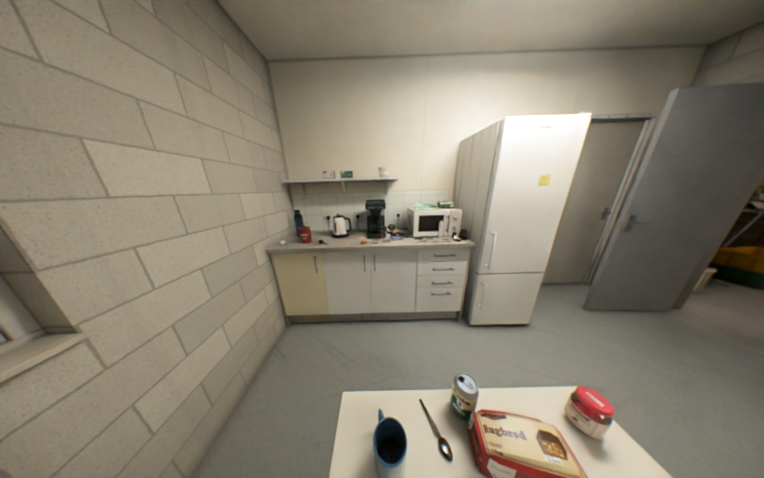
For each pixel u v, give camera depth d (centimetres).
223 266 104.9
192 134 89.3
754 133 128.5
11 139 44.7
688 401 105.8
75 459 52.5
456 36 135.6
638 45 150.6
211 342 96.0
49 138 49.9
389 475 35.1
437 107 166.1
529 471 33.9
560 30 133.3
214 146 101.4
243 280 120.2
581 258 222.4
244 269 121.4
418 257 150.7
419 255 150.1
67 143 52.8
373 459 41.0
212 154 100.0
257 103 140.4
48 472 48.2
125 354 63.5
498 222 132.9
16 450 44.1
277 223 163.6
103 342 58.5
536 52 153.6
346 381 122.9
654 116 168.7
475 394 44.4
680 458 84.3
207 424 92.5
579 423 43.7
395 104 165.2
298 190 189.4
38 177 48.1
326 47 142.1
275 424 101.4
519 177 122.9
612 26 131.3
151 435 70.0
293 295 162.3
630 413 101.2
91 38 57.9
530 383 118.0
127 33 66.6
